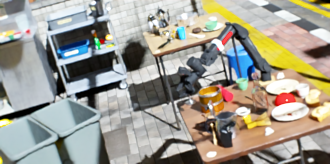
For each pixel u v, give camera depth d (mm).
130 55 6262
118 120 4988
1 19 5832
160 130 4541
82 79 6002
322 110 2420
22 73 5474
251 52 2890
